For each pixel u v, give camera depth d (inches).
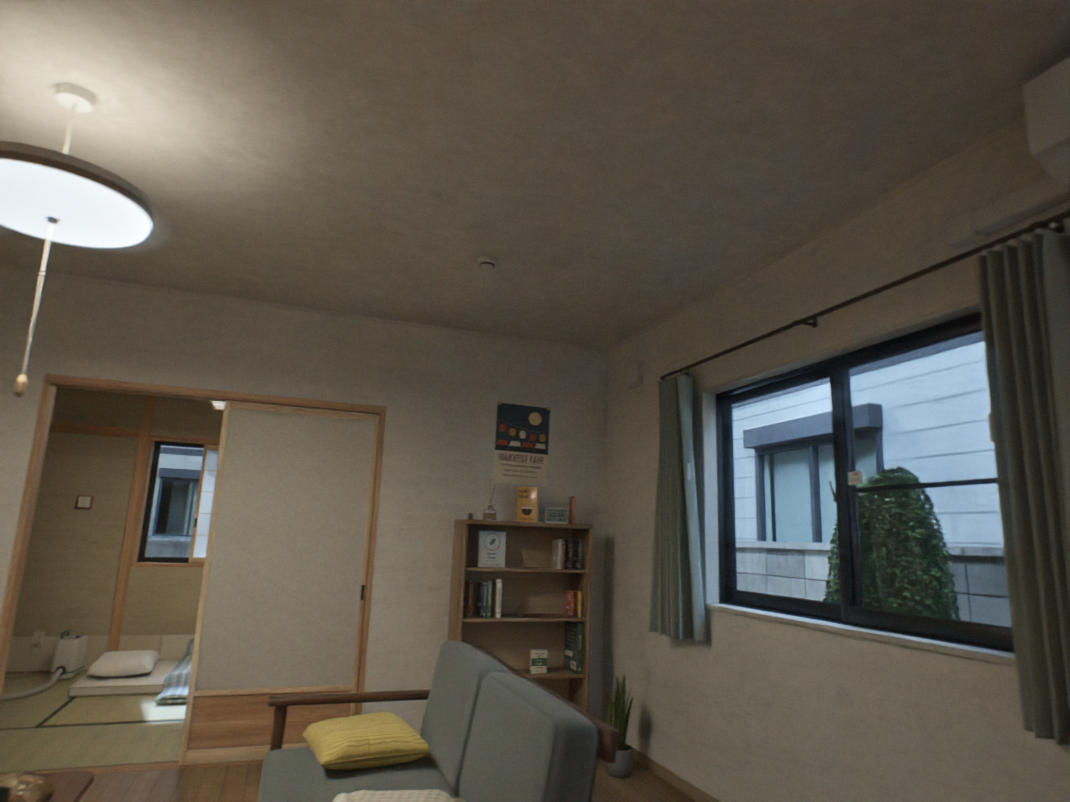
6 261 137.28
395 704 151.14
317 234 119.68
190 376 148.36
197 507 242.17
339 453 157.17
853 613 101.40
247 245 125.37
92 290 144.67
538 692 73.14
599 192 101.83
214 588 143.52
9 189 72.78
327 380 158.34
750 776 114.51
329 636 149.63
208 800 119.70
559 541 162.42
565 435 176.87
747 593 126.84
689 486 133.29
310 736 95.40
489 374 172.53
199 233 120.98
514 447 171.37
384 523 157.15
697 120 83.72
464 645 102.88
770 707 111.65
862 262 102.64
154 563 232.83
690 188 99.76
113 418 236.27
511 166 95.57
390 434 161.21
